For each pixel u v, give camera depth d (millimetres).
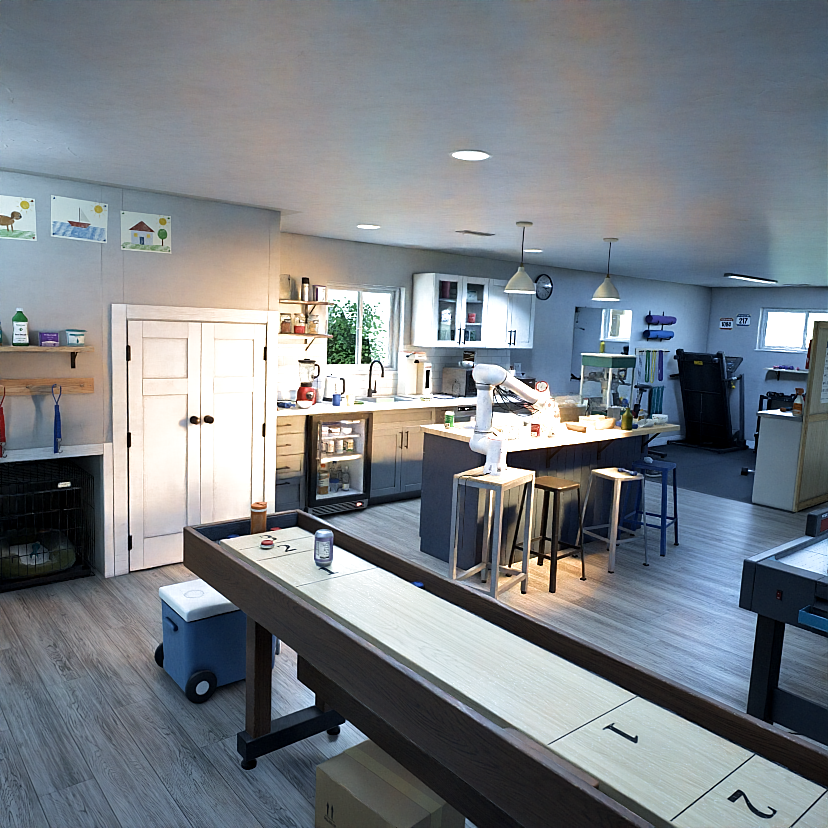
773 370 9714
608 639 3743
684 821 1258
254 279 4675
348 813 2135
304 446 5602
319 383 6325
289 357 6097
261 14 1621
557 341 8390
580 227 4873
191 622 2921
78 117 2577
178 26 1710
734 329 10319
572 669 1803
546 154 2837
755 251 5799
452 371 7036
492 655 1861
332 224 5298
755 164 2839
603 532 5522
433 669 1773
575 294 8495
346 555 2594
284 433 5471
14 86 2236
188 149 3022
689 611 4163
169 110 2439
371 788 2143
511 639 1961
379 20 1627
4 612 3740
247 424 4773
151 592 4096
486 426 4190
